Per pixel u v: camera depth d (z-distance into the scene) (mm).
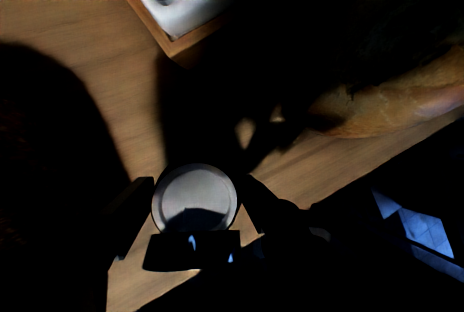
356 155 139
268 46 121
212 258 60
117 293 101
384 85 64
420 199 1005
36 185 61
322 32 81
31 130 68
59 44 94
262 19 103
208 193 73
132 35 102
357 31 65
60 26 94
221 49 107
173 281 108
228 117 115
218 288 983
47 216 61
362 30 64
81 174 86
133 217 56
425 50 58
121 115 101
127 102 102
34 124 73
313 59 81
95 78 98
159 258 58
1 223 50
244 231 118
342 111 80
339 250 1165
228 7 79
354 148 138
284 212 54
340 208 1166
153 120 105
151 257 60
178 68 108
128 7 102
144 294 104
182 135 109
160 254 59
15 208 54
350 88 72
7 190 54
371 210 1055
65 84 95
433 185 637
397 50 59
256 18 95
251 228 119
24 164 60
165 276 107
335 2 134
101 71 99
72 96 96
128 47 102
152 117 105
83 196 80
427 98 63
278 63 123
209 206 73
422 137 155
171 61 107
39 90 92
